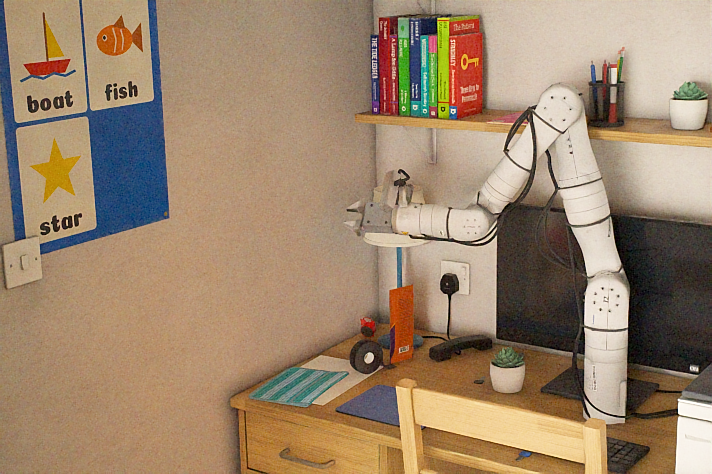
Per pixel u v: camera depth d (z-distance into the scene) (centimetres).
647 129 257.6
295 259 294.2
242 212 274.5
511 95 293.1
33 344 225.8
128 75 238.5
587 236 249.4
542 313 276.5
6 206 216.6
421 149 304.6
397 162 316.6
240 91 268.8
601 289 247.0
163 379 258.1
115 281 242.3
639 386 272.0
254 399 273.6
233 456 282.3
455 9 296.9
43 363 228.5
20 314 222.3
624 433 249.4
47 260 226.3
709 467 221.4
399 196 254.9
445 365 293.1
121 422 248.6
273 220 284.8
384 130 316.7
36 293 225.0
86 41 228.0
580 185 244.7
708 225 249.6
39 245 223.2
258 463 276.7
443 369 290.3
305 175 293.7
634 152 278.0
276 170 283.5
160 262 253.0
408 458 233.1
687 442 222.9
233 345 277.4
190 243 260.4
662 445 242.9
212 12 257.8
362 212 264.7
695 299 254.4
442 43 278.3
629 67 274.3
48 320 228.3
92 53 229.7
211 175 263.7
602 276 248.9
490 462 237.4
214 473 276.9
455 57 277.1
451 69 278.4
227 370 276.6
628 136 254.9
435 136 307.6
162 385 258.1
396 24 288.5
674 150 272.3
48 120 222.4
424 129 304.3
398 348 293.6
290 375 287.5
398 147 315.4
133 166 242.7
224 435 278.4
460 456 241.2
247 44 269.0
